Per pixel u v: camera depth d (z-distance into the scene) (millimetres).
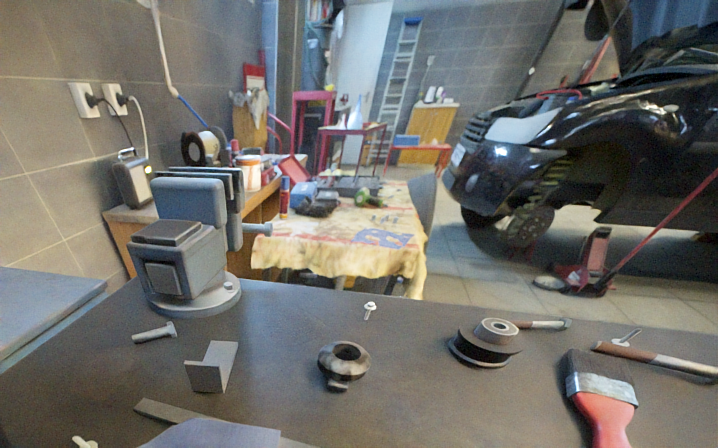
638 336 331
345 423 252
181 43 1434
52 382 297
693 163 1673
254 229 451
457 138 5527
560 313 1959
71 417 263
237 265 1861
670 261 2499
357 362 260
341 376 263
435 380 288
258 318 374
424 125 5269
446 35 4651
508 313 371
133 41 1176
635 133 1639
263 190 1452
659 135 1625
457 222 3354
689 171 1700
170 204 345
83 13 970
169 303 371
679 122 1582
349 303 397
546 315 366
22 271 459
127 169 1084
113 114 1152
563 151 1754
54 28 900
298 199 1451
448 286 2261
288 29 2399
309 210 1365
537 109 2249
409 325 356
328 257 1138
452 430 245
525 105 2315
